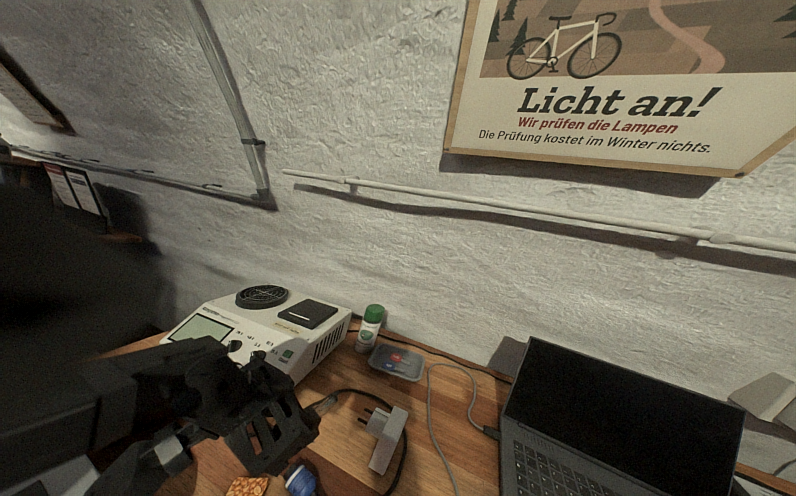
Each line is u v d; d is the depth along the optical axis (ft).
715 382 1.524
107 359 0.509
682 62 0.791
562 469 1.153
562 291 1.657
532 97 1.012
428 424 1.307
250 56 1.540
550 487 1.061
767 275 1.164
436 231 1.851
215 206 2.882
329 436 1.148
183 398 0.594
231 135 2.077
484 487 1.048
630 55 0.823
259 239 2.886
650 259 1.331
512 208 1.326
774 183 0.984
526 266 1.663
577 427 1.288
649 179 1.134
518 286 1.763
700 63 0.778
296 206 2.306
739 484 1.159
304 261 2.716
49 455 0.345
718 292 1.300
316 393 1.381
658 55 0.799
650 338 1.553
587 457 1.230
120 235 3.555
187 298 3.853
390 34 1.173
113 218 4.286
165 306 4.140
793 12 0.654
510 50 0.932
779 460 1.548
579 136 1.048
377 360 1.761
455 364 1.891
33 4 1.939
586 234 1.378
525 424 1.364
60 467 0.718
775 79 0.744
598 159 1.084
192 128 2.244
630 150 1.014
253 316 1.523
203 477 0.908
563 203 1.333
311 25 1.274
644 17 0.755
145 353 0.542
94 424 0.430
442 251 1.901
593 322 1.652
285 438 0.606
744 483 1.169
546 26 0.850
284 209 2.402
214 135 2.177
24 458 0.328
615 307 1.563
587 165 1.192
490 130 1.170
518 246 1.610
